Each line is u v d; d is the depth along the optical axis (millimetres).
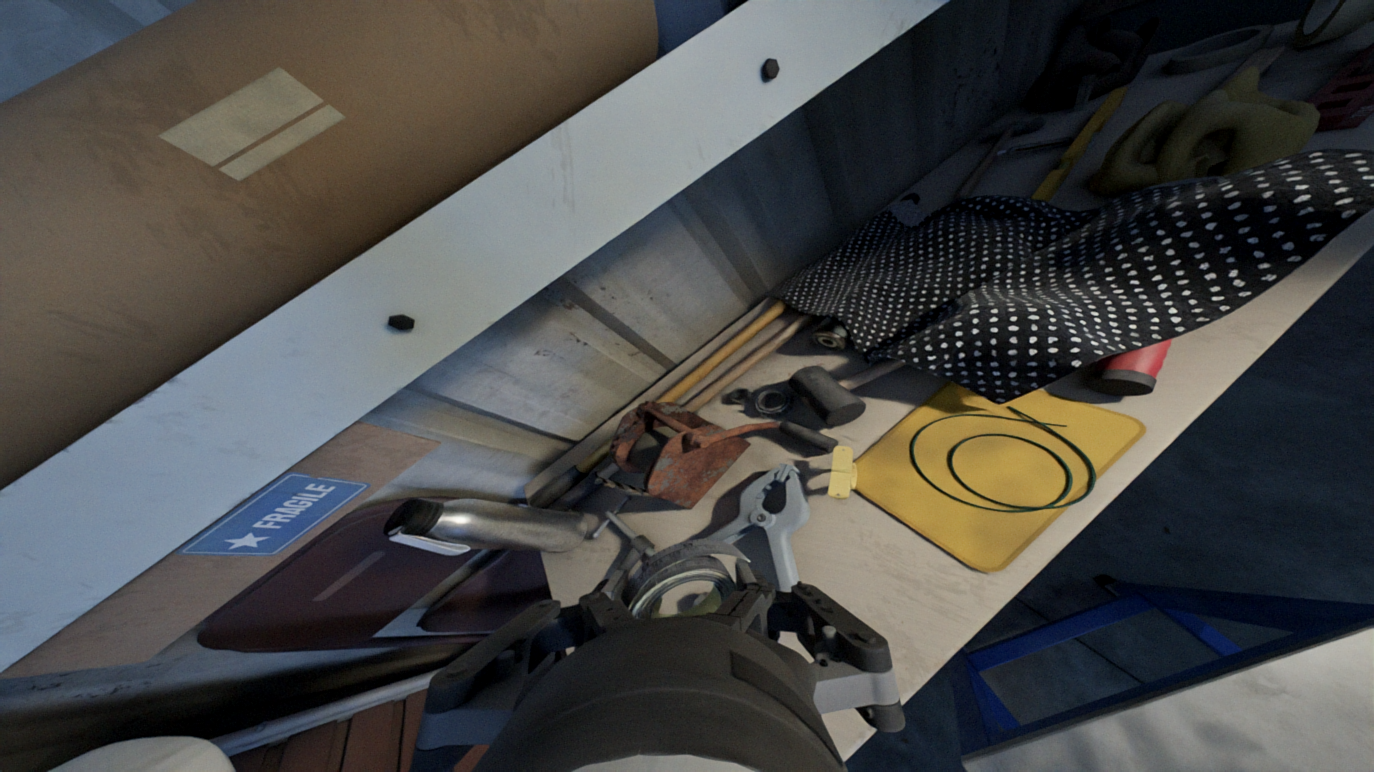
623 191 209
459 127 179
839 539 344
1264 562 641
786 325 608
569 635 137
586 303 567
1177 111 426
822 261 643
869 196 761
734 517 410
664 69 186
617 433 427
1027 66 786
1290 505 671
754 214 630
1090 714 287
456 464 597
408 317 185
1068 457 304
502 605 781
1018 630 718
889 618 288
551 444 713
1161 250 323
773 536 345
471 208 176
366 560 563
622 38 197
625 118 189
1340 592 587
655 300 620
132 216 138
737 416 515
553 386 606
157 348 170
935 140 771
